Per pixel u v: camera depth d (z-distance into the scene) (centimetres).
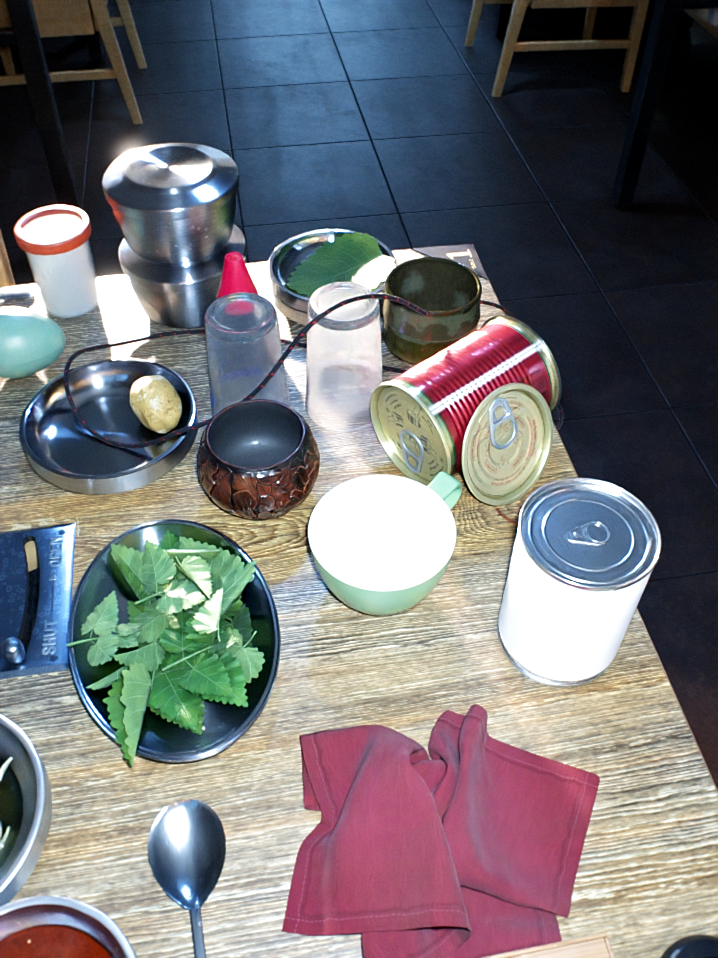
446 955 45.2
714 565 152.4
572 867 48.3
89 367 72.3
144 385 68.3
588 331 195.3
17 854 47.1
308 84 277.3
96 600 58.7
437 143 252.2
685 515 160.0
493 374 63.7
